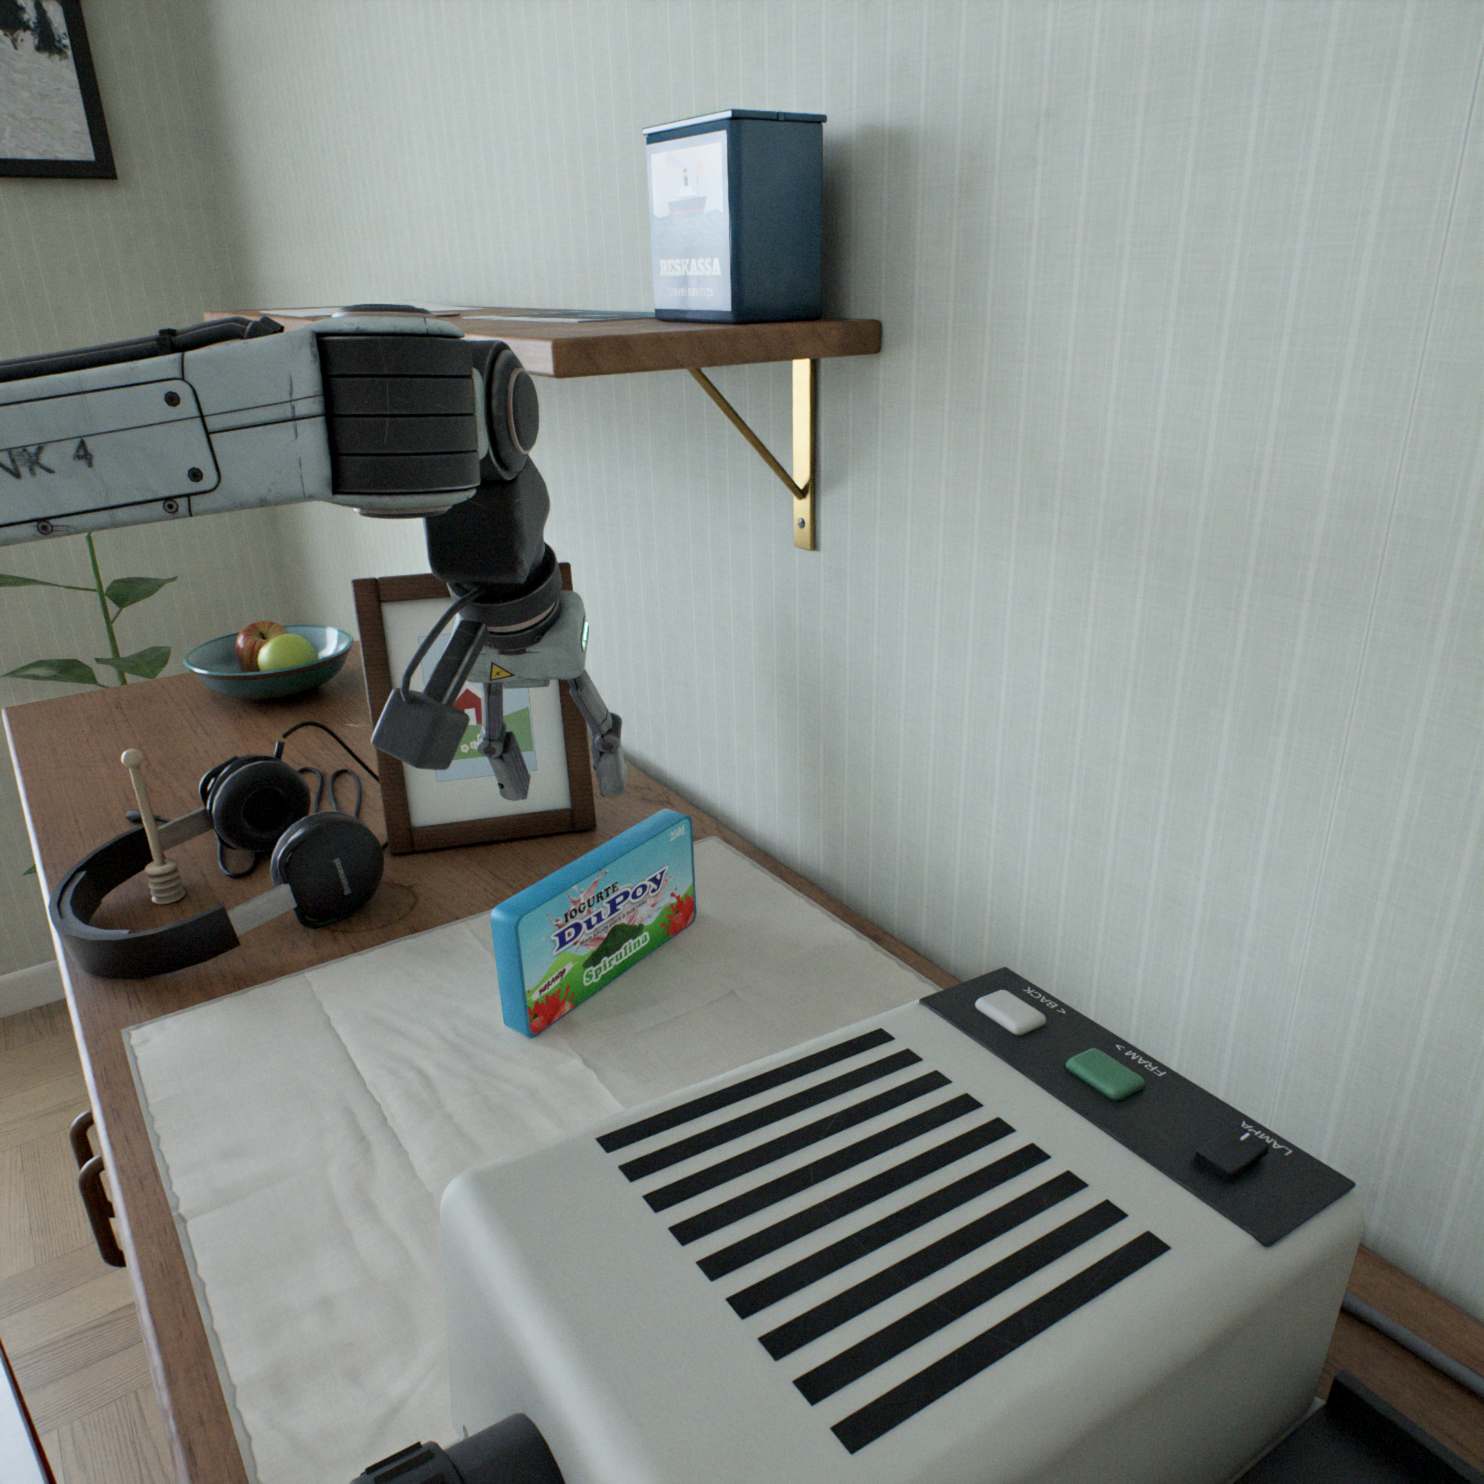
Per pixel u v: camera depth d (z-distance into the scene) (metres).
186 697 1.148
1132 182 0.479
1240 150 0.438
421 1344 0.446
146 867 0.763
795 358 0.598
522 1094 0.580
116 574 1.860
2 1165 1.636
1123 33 0.467
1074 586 0.557
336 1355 0.442
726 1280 0.310
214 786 0.798
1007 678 0.609
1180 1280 0.318
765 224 0.588
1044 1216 0.338
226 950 0.696
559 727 0.836
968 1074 0.402
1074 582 0.556
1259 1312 0.324
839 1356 0.288
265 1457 0.405
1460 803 0.429
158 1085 0.594
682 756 0.939
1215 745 0.512
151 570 1.888
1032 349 0.543
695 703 0.900
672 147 0.606
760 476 0.753
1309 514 0.450
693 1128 0.368
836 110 0.614
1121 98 0.474
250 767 0.799
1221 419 0.472
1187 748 0.525
